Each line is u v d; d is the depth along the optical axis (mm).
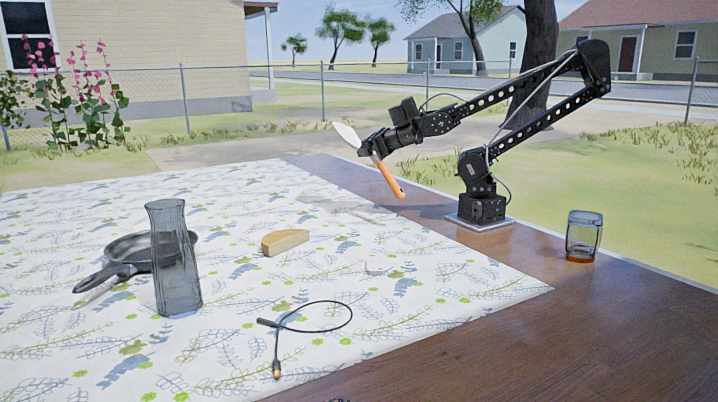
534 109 8487
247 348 732
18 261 1066
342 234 1206
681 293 877
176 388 642
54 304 872
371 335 762
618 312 817
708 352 699
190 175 1860
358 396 624
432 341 744
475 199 1230
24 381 657
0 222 1336
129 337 764
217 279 966
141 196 1577
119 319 818
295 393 632
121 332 778
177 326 795
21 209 1455
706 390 619
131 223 1312
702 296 864
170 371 678
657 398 608
